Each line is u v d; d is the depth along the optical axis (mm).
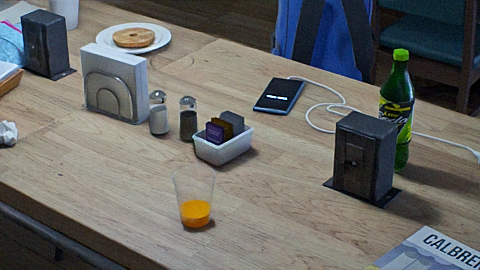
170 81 1918
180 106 1654
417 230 1426
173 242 1402
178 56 2034
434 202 1498
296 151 1652
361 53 2233
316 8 2161
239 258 1365
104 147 1667
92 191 1533
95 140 1691
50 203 1499
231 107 1809
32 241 3004
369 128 1459
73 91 1878
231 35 4590
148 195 1522
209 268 1343
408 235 1414
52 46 1905
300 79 1924
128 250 1393
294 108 1804
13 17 2242
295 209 1483
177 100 1838
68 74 1948
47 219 1512
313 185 1548
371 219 1455
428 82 4099
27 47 1935
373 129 1456
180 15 4843
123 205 1495
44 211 1507
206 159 1616
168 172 1588
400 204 1493
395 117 1516
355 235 1416
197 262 1356
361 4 2182
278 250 1382
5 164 1613
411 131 1553
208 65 1989
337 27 2216
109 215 1468
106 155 1641
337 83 1906
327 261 1356
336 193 1525
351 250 1381
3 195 1577
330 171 1589
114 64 1718
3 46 1977
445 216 1460
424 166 1602
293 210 1480
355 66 2281
